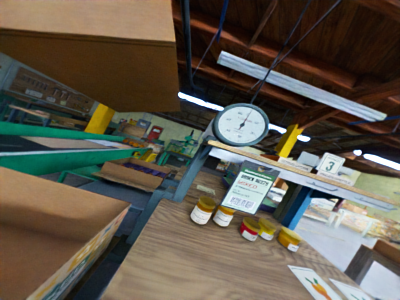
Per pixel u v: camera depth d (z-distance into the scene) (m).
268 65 1.617
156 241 0.246
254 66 1.239
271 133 4.419
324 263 0.352
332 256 1.490
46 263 0.235
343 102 1.336
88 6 0.139
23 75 2.741
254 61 1.625
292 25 1.110
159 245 0.240
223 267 0.237
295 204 0.517
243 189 0.261
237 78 1.899
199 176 0.921
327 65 1.335
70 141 0.877
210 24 1.240
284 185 2.616
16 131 0.676
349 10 0.910
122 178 0.702
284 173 0.294
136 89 0.280
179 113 5.139
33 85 2.961
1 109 2.663
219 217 0.366
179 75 3.008
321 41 1.160
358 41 1.072
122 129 2.304
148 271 0.189
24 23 0.130
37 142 0.660
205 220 0.339
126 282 0.167
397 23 0.897
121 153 1.130
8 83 2.621
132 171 0.702
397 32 0.942
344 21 0.976
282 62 1.323
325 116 1.675
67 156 0.640
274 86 1.939
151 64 0.199
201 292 0.184
